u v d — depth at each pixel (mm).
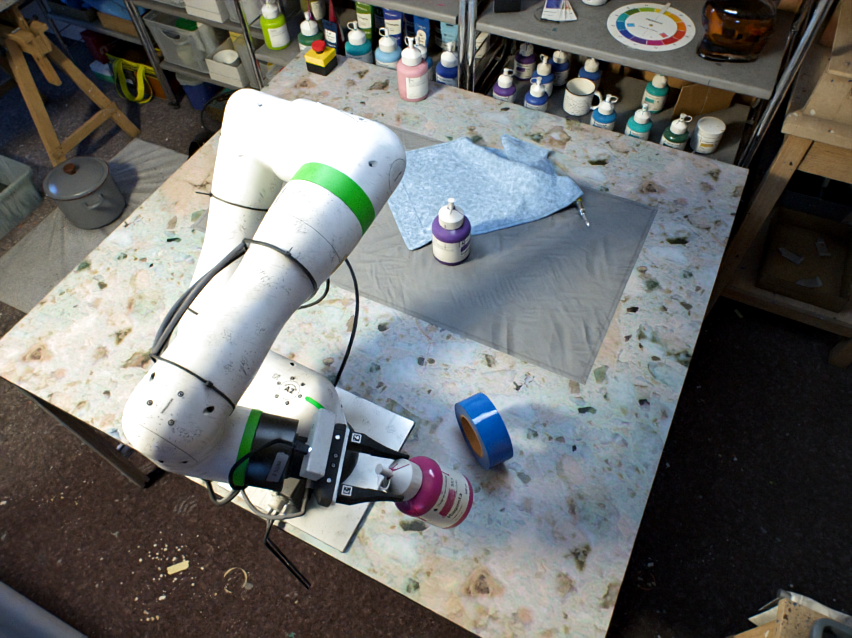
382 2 1767
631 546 1062
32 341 1339
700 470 1936
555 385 1242
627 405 1213
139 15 2661
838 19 1541
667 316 1329
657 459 1149
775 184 1709
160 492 1944
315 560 1815
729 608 1712
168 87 2947
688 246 1438
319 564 1808
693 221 1482
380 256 1446
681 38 1609
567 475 1136
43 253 2525
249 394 964
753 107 1899
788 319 2245
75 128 2980
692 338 1296
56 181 2460
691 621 1696
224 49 2769
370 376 1266
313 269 782
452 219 1325
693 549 1803
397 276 1411
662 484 1914
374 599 1750
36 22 2332
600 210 1510
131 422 660
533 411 1211
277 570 1802
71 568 1821
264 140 885
